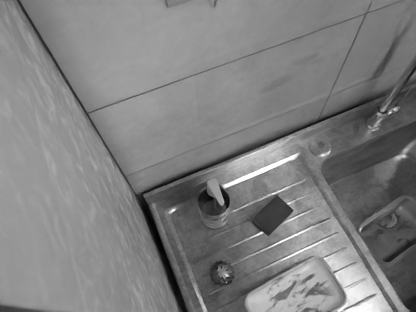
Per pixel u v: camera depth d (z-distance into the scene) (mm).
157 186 1075
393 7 800
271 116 1000
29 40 423
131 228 662
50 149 323
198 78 724
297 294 974
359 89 1094
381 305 965
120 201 660
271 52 752
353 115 1179
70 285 237
